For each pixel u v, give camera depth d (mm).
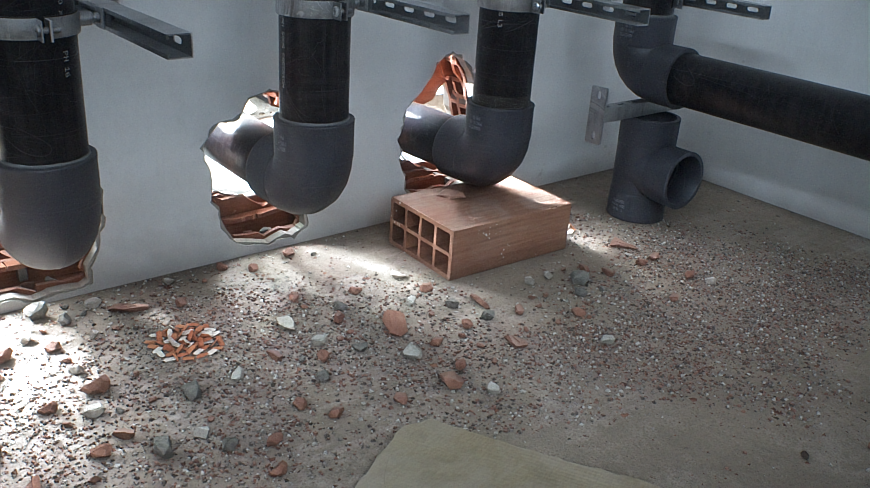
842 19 1770
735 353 1321
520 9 1418
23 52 948
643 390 1206
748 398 1202
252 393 1139
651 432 1112
